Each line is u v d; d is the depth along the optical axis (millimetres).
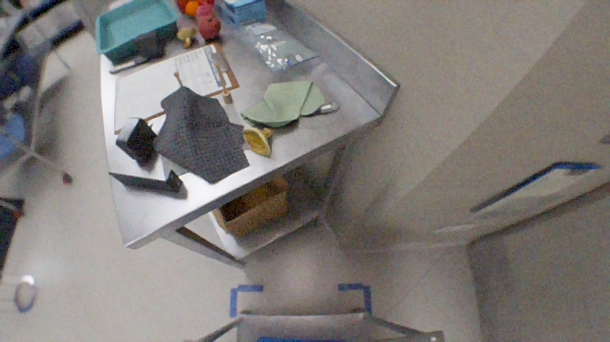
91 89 1922
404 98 432
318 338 878
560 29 141
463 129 317
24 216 1306
